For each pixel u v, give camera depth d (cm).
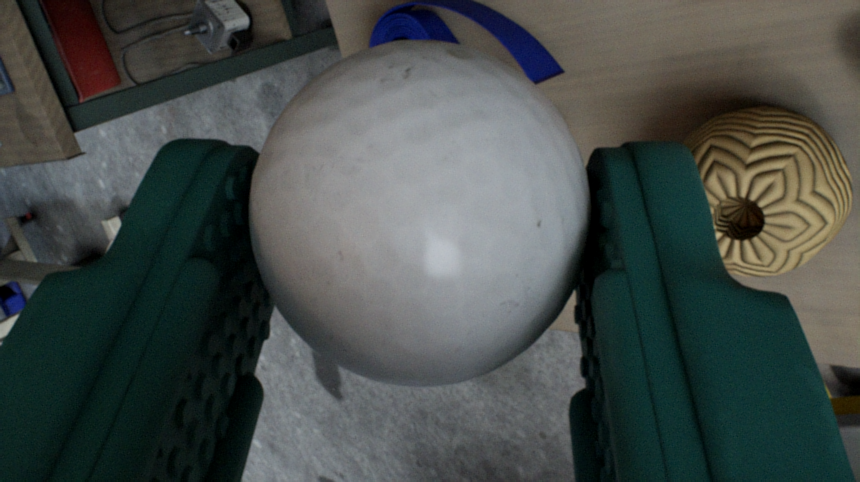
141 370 6.0
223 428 7.8
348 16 47.4
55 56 103.7
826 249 35.0
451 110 6.6
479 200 6.4
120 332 6.2
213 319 7.6
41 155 107.1
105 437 5.5
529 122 6.9
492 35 41.3
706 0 33.4
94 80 176.3
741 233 31.3
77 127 106.0
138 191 7.7
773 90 33.3
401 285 6.5
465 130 6.5
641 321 6.0
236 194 8.1
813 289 36.2
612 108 38.7
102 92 191.5
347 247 6.5
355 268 6.5
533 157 6.8
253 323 9.0
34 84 99.1
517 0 39.4
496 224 6.5
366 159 6.5
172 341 6.2
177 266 6.8
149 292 6.6
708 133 31.4
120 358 6.0
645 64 36.5
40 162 109.2
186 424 6.8
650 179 7.2
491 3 40.4
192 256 7.0
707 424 5.2
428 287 6.5
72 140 103.4
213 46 137.5
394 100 6.7
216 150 8.3
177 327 6.3
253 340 8.9
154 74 172.3
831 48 31.2
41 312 6.4
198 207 7.4
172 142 8.4
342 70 7.3
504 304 6.8
